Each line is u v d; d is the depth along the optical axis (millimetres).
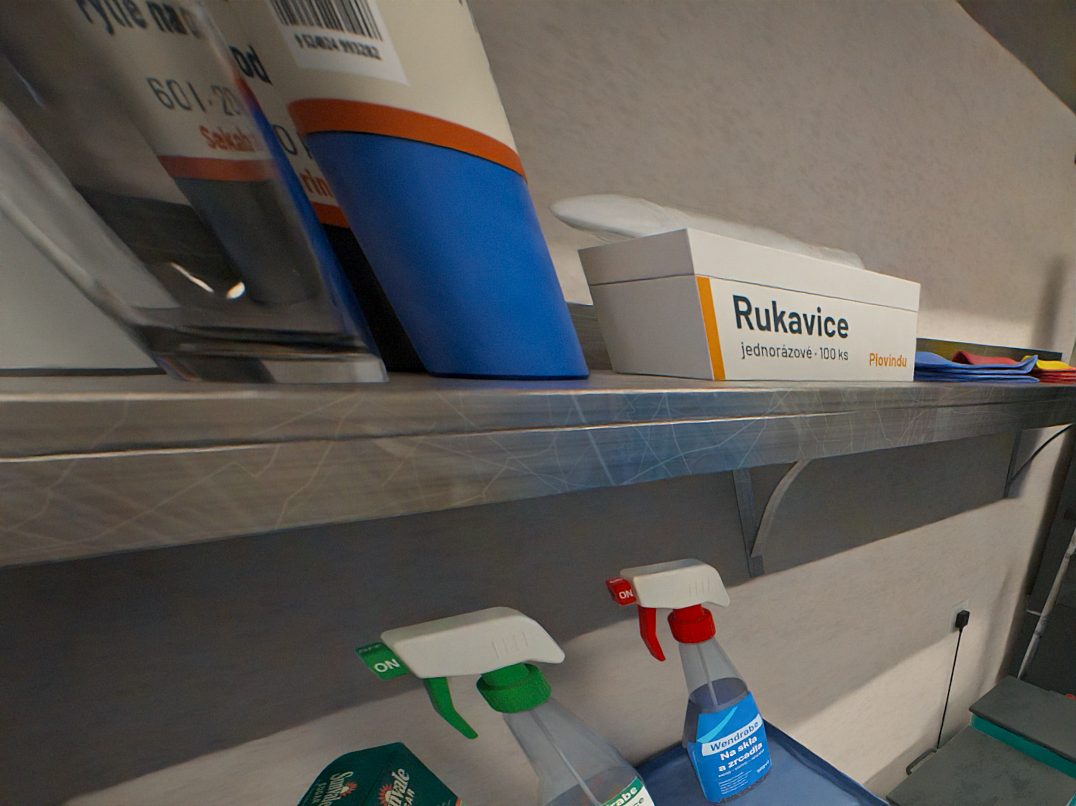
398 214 160
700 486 476
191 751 304
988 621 1263
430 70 147
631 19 295
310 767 353
